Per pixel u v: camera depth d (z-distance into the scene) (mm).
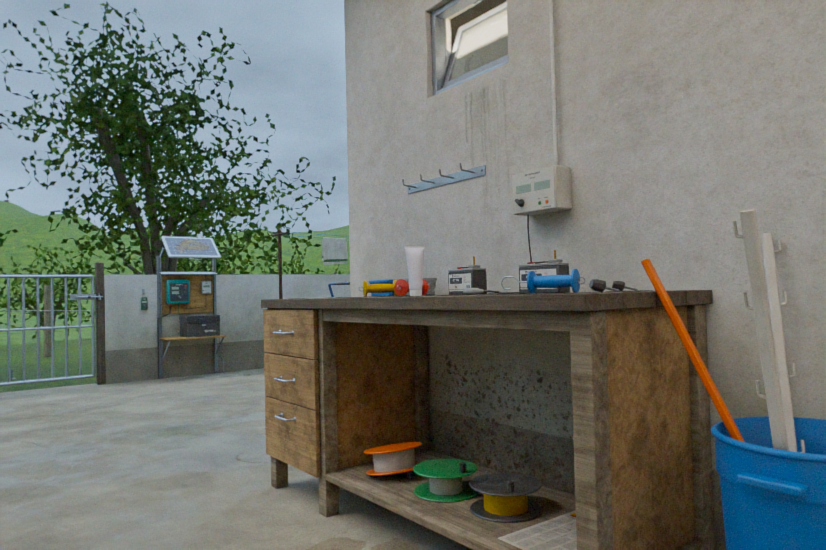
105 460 3283
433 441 2691
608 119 1963
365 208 3127
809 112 1502
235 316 7169
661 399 1579
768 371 1145
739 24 1635
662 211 1815
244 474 2958
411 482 2226
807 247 1507
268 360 2728
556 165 2035
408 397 2645
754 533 1211
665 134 1806
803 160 1513
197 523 2328
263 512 2429
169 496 2656
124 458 3315
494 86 2377
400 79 2877
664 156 1809
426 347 2685
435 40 2716
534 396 2220
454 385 2576
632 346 1508
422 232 2747
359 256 3176
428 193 2711
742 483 1184
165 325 6683
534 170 2097
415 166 2786
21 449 3578
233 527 2278
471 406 2491
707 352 1685
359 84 3168
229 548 2088
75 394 5653
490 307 1584
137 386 6076
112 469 3104
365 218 3128
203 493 2685
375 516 2354
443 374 2634
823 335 1480
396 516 2349
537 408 2209
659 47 1820
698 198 1727
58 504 2587
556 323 1453
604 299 1388
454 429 2577
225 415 4459
